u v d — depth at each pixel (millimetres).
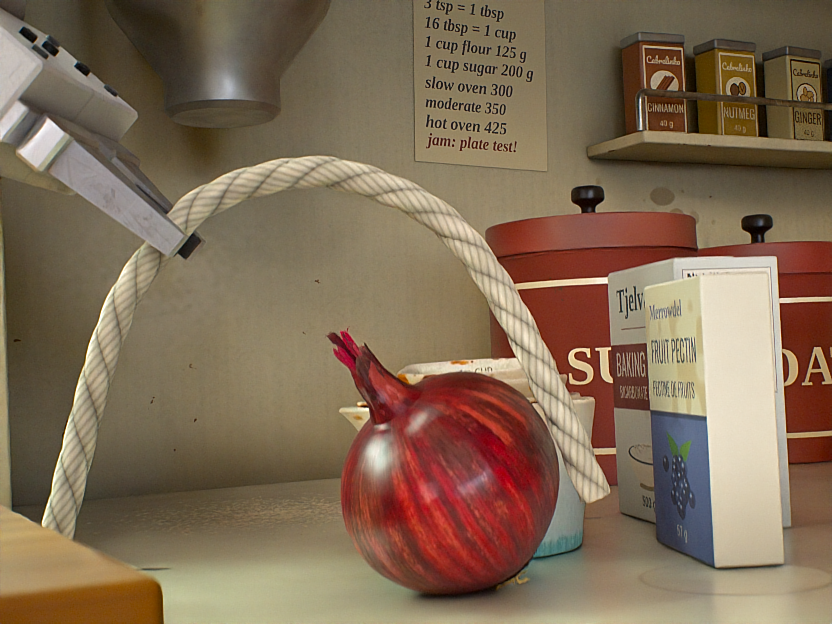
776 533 447
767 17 1128
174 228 427
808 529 536
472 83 979
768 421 449
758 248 844
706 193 1084
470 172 975
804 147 1038
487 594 419
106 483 832
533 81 1006
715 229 1086
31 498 809
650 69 1001
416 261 949
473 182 976
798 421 838
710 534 448
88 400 429
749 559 446
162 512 709
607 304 753
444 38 970
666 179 1064
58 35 833
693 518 466
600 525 576
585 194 813
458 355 961
